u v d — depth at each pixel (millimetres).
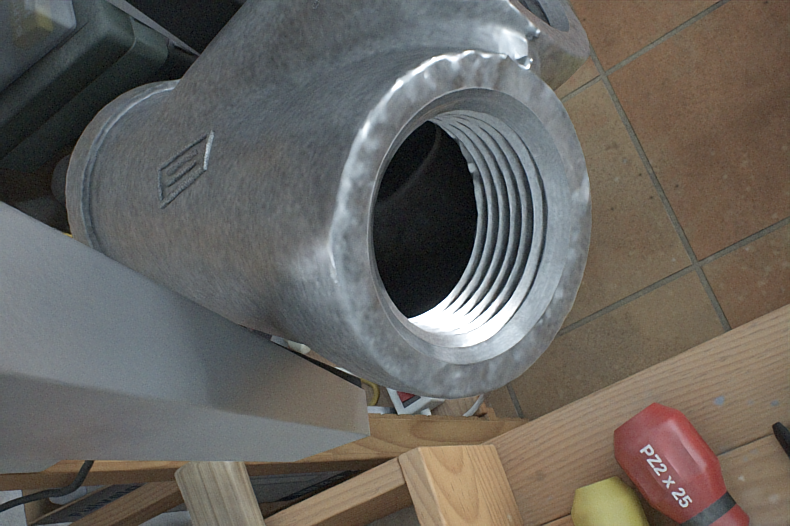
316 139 89
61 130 1112
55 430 88
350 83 92
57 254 80
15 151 1118
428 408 1187
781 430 375
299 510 414
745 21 1277
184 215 112
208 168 108
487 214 111
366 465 929
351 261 86
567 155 103
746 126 1256
